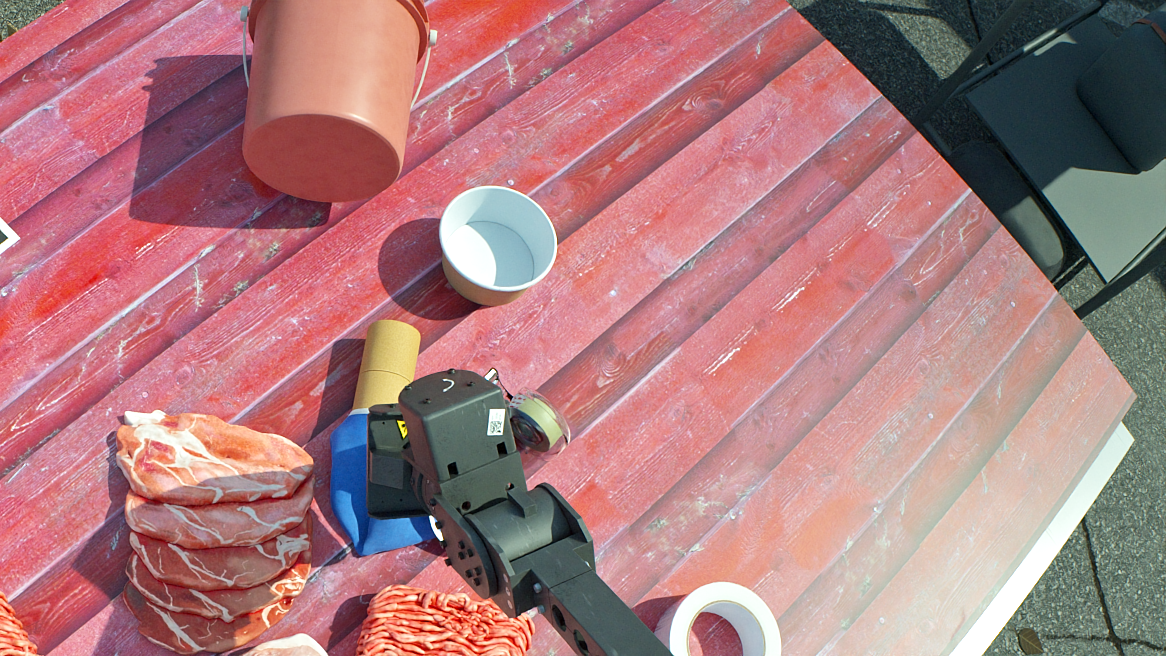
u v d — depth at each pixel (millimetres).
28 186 1136
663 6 1200
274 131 999
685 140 1159
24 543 1059
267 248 1122
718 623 1048
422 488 856
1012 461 1088
